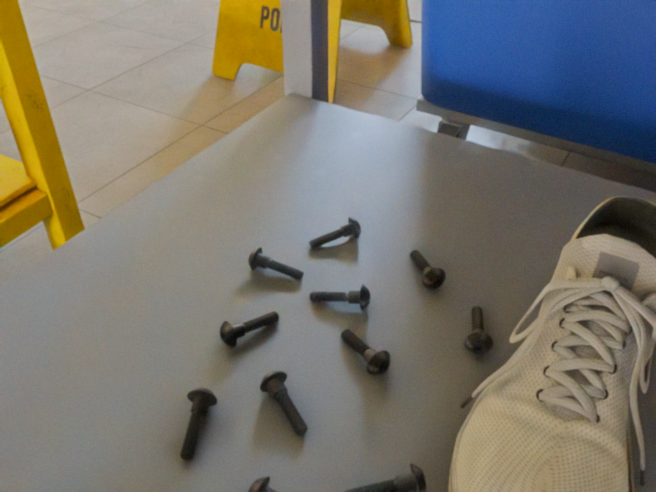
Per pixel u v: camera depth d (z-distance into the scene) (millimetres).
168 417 390
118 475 358
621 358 338
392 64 1367
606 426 323
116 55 1419
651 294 350
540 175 605
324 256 511
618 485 309
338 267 500
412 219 550
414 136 665
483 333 419
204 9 1662
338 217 553
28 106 676
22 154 720
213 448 372
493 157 632
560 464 306
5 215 703
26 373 417
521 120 823
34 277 492
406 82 1294
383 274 494
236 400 400
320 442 375
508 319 455
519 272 495
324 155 636
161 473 359
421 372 417
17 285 485
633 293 354
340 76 1319
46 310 464
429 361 424
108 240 529
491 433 327
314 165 621
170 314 460
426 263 487
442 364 422
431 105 900
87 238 531
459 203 569
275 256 511
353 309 464
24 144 706
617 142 771
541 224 544
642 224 433
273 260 491
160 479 356
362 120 694
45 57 1416
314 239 517
